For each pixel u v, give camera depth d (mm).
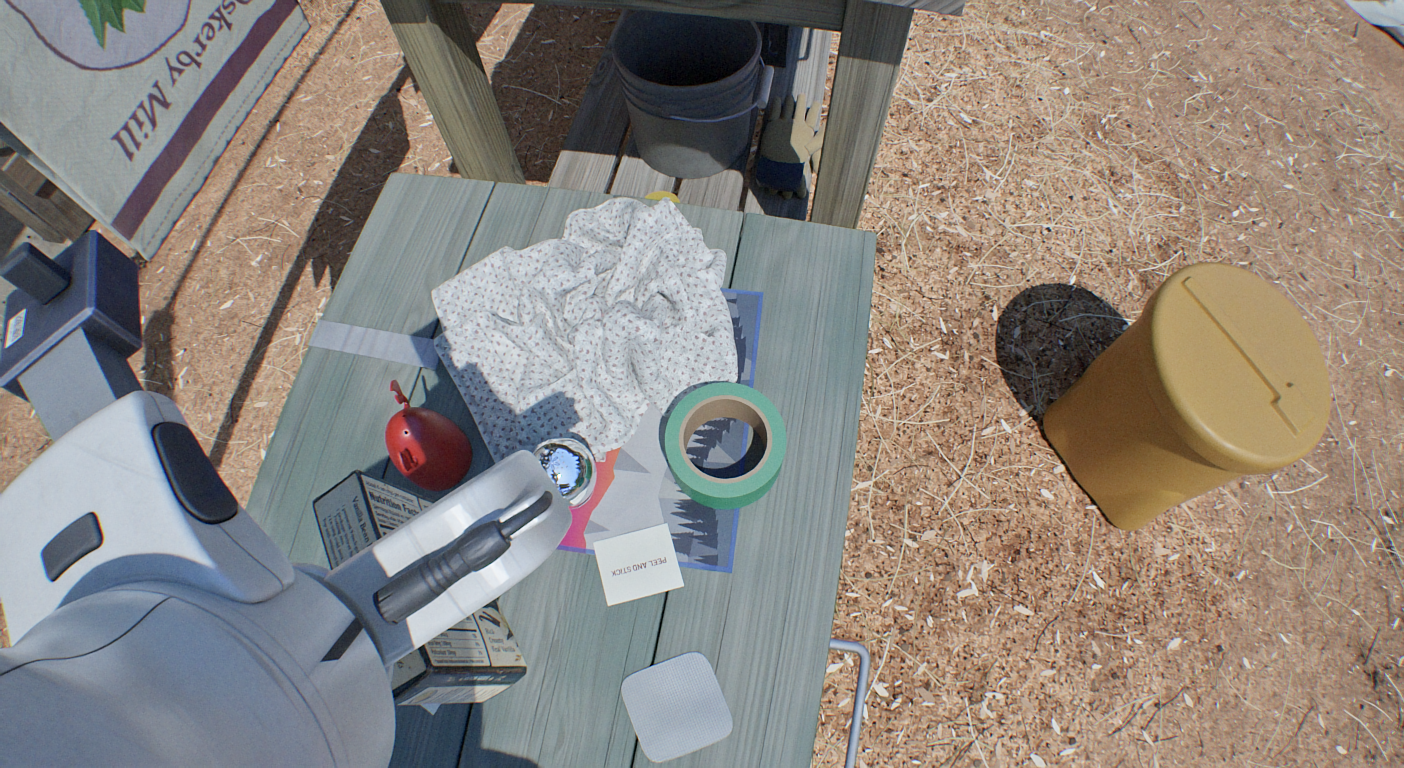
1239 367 896
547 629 595
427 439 582
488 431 667
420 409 595
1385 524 1166
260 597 136
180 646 107
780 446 615
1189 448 918
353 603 193
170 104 700
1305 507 1193
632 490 648
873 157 852
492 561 187
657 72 1218
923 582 1164
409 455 569
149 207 708
